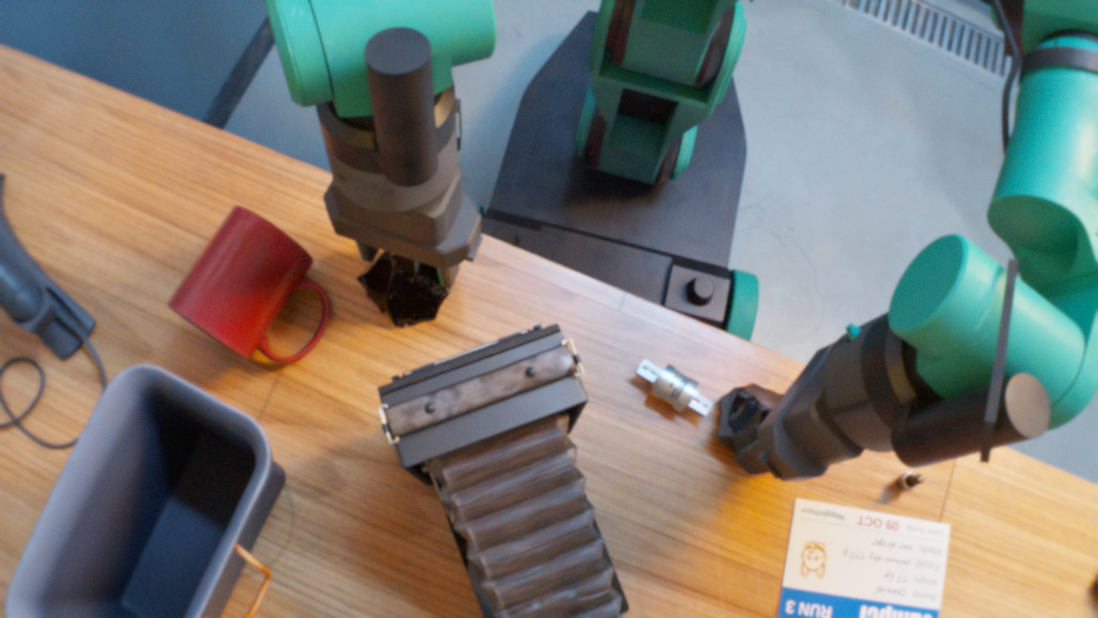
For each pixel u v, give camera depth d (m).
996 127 1.863
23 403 0.633
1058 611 0.662
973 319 0.404
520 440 0.527
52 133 0.704
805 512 0.668
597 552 0.526
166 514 0.618
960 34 1.998
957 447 0.422
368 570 0.627
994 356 0.411
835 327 1.680
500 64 1.781
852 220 1.752
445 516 0.644
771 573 0.654
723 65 1.075
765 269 1.701
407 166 0.460
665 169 1.397
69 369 0.646
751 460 0.633
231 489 0.630
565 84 1.587
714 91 1.122
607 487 0.662
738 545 0.658
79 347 0.648
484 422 0.509
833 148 1.798
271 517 0.631
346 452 0.651
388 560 0.631
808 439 0.563
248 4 1.580
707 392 0.691
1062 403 0.417
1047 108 0.460
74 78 0.721
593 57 1.133
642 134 1.339
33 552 0.477
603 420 0.677
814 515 0.668
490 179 1.702
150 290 0.672
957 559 0.669
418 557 0.633
